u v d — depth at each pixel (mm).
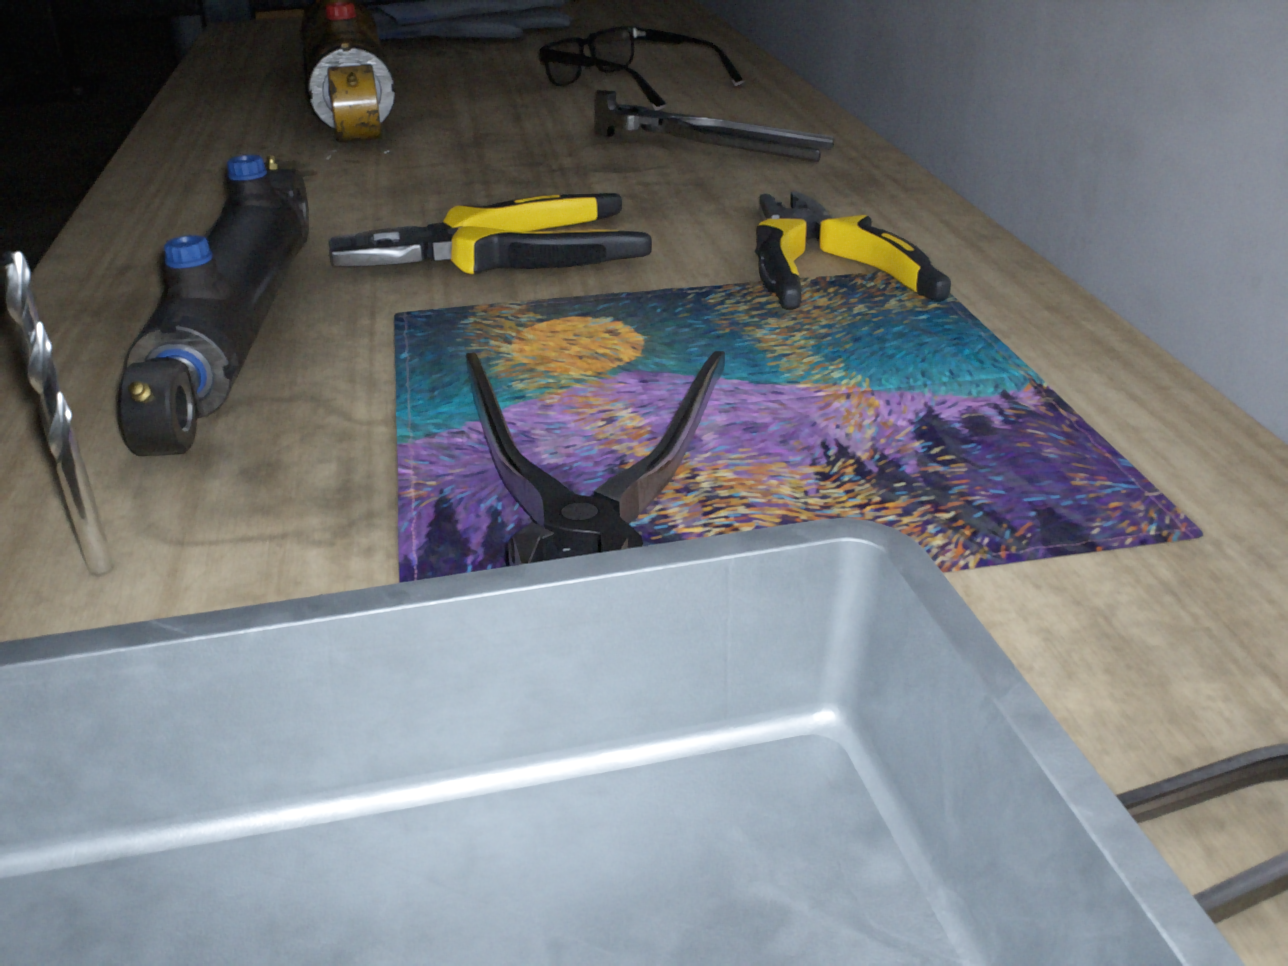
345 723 342
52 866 333
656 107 1062
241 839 342
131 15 1927
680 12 1490
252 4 1539
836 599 364
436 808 352
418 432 555
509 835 343
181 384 533
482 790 358
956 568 458
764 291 697
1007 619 432
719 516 492
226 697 329
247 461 538
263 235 671
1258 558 462
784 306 651
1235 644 417
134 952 309
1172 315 789
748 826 345
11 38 1892
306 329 663
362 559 470
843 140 975
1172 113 762
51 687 315
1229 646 416
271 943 311
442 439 549
